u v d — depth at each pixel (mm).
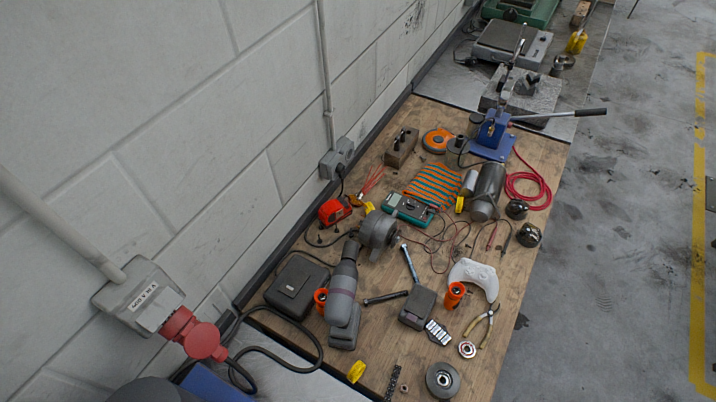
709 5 4197
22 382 600
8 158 466
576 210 2457
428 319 1099
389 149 1437
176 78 633
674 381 1823
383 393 979
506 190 1388
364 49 1206
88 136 542
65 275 594
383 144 1552
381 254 1233
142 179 652
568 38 2059
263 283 1171
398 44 1441
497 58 1866
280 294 1087
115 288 657
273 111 907
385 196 1383
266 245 1137
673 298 2083
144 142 627
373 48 1261
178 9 588
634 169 2678
